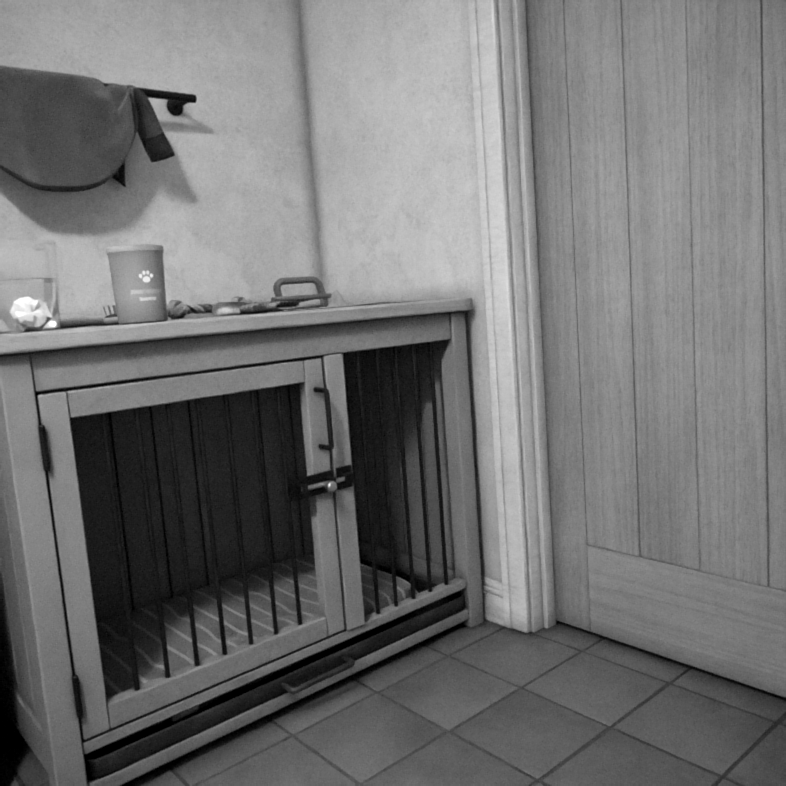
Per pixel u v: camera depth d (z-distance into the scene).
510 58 1.550
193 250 1.865
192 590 1.852
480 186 1.600
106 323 1.405
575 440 1.614
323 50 1.975
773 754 1.202
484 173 1.589
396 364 1.568
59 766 1.141
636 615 1.557
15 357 1.074
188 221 1.853
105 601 1.712
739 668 1.401
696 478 1.416
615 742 1.265
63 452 1.127
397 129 1.803
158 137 1.683
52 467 1.118
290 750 1.311
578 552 1.649
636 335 1.470
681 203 1.364
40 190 1.629
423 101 1.724
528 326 1.626
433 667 1.567
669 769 1.185
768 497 1.318
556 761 1.226
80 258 1.690
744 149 1.266
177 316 1.729
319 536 1.444
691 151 1.336
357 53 1.875
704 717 1.317
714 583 1.415
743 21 1.240
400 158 1.808
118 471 1.718
